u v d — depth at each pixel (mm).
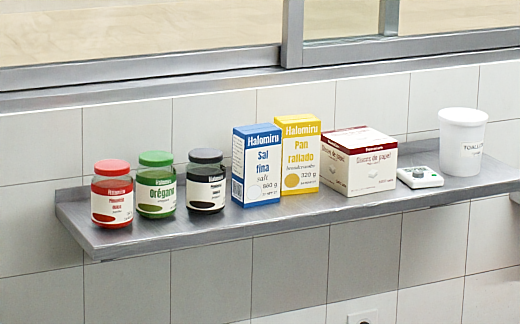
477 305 2987
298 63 2635
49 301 2469
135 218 2356
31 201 2407
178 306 2607
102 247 2220
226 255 2634
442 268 2912
